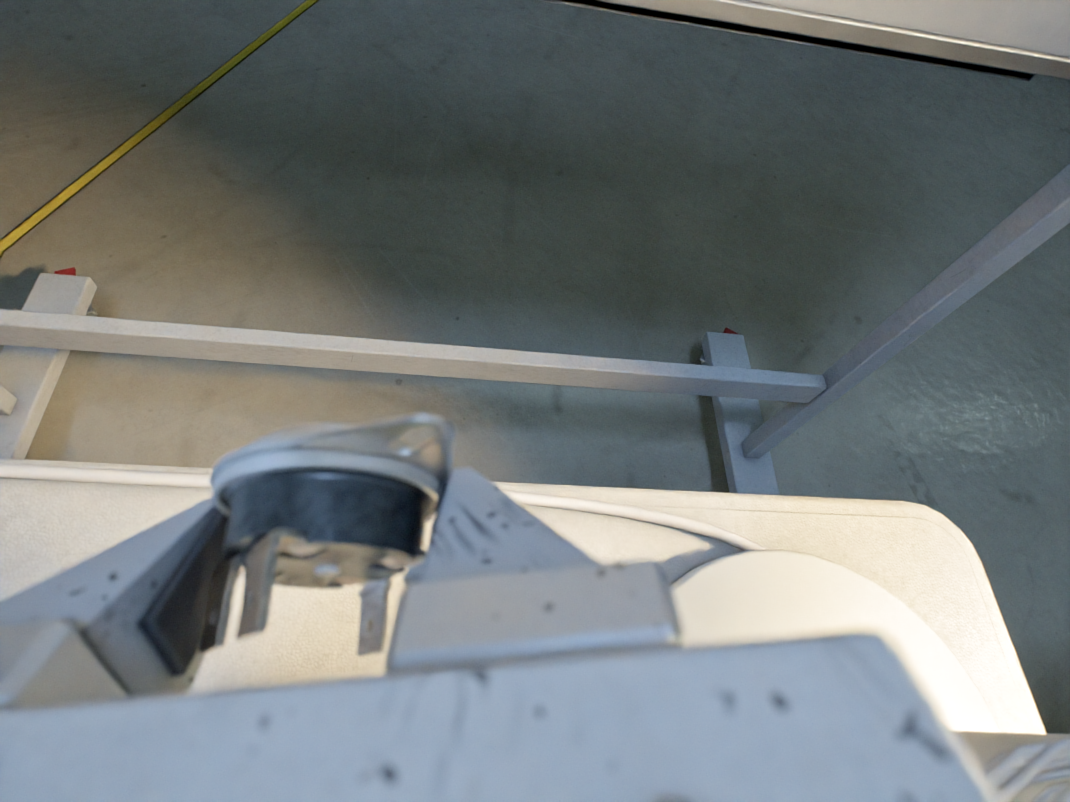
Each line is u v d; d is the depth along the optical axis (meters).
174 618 0.084
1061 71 0.437
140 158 1.361
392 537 0.085
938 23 0.409
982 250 0.623
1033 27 0.412
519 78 1.728
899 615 0.314
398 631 0.059
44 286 1.020
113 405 1.077
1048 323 1.583
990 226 1.747
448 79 1.674
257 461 0.082
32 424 0.919
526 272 1.381
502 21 1.853
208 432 1.081
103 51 1.509
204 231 1.292
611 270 1.426
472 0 1.882
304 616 0.285
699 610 0.297
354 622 0.287
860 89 1.995
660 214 1.547
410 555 0.088
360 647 0.102
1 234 1.209
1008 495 1.295
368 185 1.433
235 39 1.612
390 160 1.485
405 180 1.460
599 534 0.328
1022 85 2.186
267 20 1.672
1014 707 0.318
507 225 1.443
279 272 1.272
